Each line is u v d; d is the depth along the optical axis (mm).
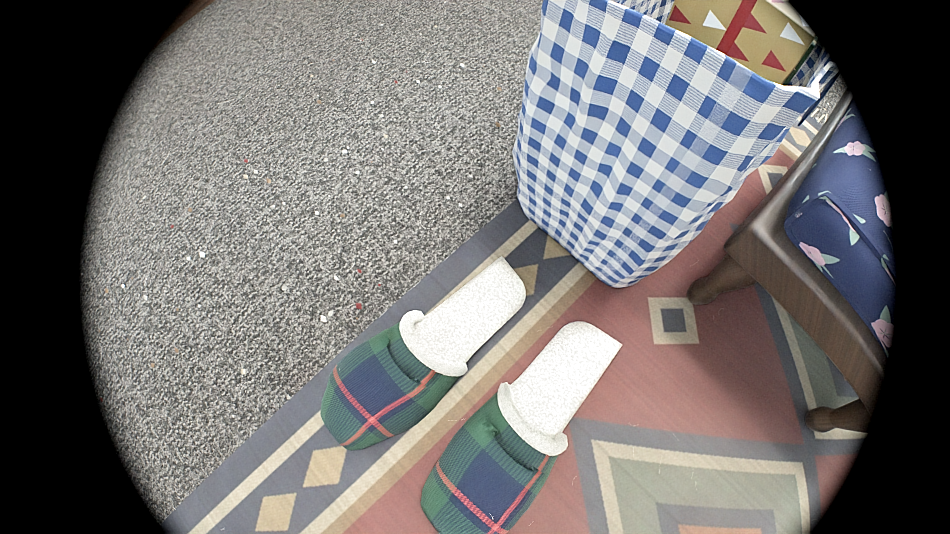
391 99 546
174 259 454
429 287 433
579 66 224
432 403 357
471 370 399
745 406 382
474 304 410
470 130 523
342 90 555
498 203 479
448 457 325
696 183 225
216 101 557
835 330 249
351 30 611
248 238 463
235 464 362
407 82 559
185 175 503
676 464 363
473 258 446
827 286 247
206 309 429
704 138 197
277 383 398
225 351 410
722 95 172
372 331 416
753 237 269
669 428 376
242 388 396
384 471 363
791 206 247
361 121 531
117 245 463
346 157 507
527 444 303
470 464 307
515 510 304
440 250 456
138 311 427
